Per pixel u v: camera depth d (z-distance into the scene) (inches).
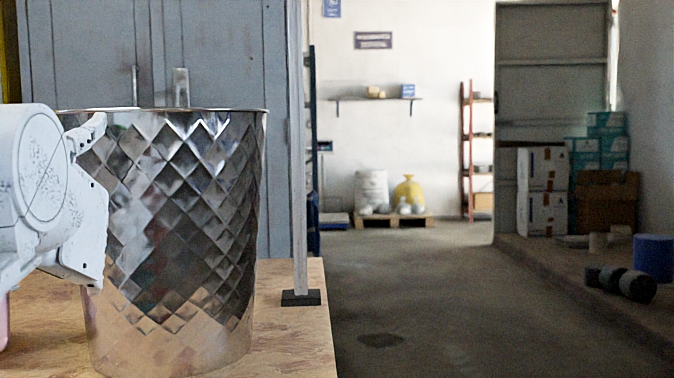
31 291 41.91
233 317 27.54
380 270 175.19
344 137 271.11
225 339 27.30
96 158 24.90
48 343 31.37
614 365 103.46
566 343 114.06
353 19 267.15
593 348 111.38
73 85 55.77
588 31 210.08
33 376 27.15
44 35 55.28
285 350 29.58
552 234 199.05
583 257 168.72
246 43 55.78
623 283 126.14
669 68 176.84
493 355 108.45
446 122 271.49
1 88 55.65
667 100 178.04
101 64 55.67
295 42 36.63
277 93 56.09
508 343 114.37
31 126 14.35
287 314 35.38
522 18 209.29
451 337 118.03
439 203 274.28
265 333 32.12
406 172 272.89
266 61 55.84
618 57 206.70
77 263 18.92
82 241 19.34
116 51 55.61
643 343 111.67
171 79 55.80
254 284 29.36
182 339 26.11
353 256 195.34
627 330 117.75
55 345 31.04
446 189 273.84
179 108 24.46
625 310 120.61
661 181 181.84
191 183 25.25
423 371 101.73
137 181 24.75
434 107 270.86
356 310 136.64
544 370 101.57
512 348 111.77
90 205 20.07
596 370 101.41
